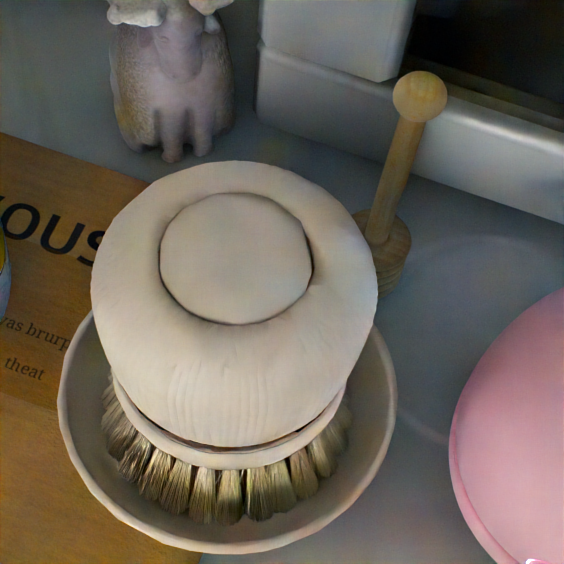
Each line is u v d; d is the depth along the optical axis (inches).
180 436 12.68
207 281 11.20
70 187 16.48
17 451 15.09
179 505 14.51
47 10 17.74
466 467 13.71
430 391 15.81
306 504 14.79
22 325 15.71
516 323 13.52
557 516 12.58
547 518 12.66
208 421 11.72
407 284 16.36
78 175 16.55
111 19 14.39
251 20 17.83
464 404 13.91
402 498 15.27
